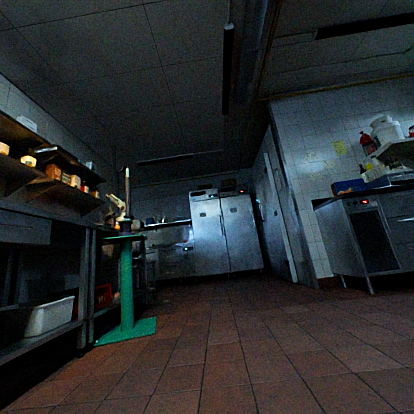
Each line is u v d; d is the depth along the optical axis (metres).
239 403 0.708
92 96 2.624
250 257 4.156
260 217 3.805
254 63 2.194
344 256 2.013
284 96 2.928
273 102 2.971
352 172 2.595
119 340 1.462
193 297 2.749
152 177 5.325
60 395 0.898
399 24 2.156
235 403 0.711
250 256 4.161
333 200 2.058
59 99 2.603
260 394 0.737
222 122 3.488
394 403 0.622
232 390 0.780
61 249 2.082
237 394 0.754
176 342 1.311
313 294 2.055
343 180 2.575
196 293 3.027
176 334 1.453
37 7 1.694
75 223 1.343
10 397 0.936
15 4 1.658
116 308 2.702
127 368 1.060
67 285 2.095
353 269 1.904
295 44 2.301
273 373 0.853
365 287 2.058
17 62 2.098
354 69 2.754
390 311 1.347
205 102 2.984
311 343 1.062
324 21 2.101
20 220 0.977
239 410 0.677
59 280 2.001
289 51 2.374
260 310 1.753
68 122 3.014
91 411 0.769
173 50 2.187
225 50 2.185
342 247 2.025
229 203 4.500
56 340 1.687
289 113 2.900
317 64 2.598
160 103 2.889
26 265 1.682
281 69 2.601
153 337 1.461
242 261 4.146
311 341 1.083
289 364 0.902
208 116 3.291
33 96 2.511
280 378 0.814
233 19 1.972
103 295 1.758
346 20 2.120
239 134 3.910
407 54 2.592
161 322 1.794
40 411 0.809
